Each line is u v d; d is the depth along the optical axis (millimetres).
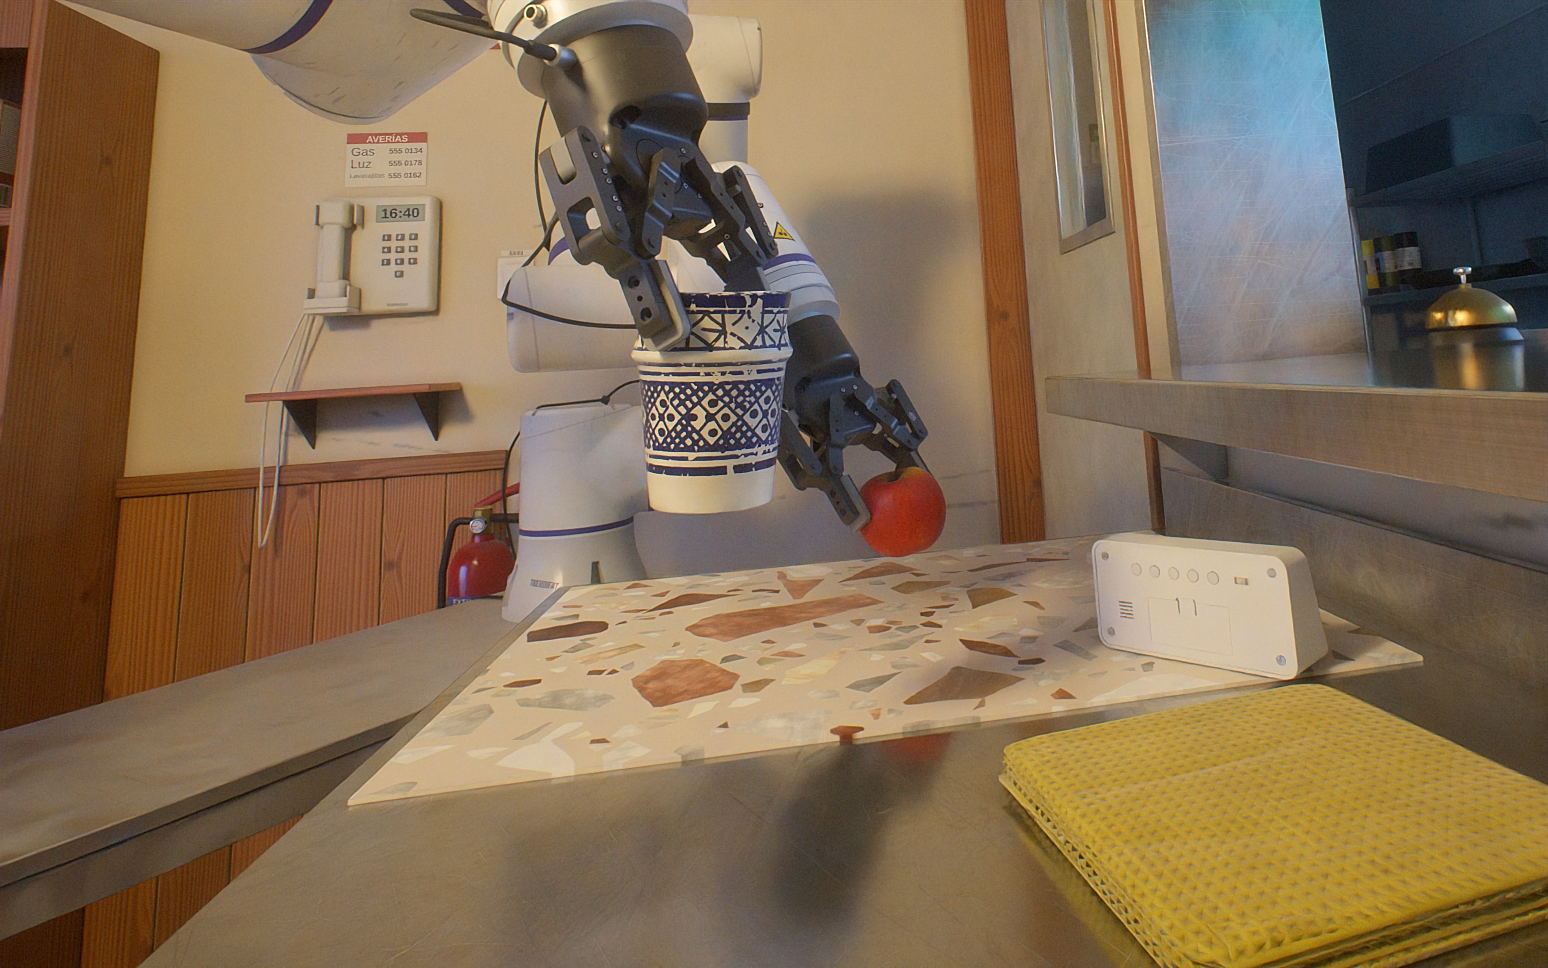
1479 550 531
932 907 325
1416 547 575
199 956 325
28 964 1472
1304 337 999
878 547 707
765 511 1893
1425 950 281
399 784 449
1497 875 296
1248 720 424
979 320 2037
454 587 1664
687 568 1850
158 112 1844
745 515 1886
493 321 1875
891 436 773
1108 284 1458
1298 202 1026
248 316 1804
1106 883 317
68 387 1600
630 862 368
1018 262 1997
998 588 757
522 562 1326
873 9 2127
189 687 1086
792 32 2086
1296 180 1031
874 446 783
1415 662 530
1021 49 1960
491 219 1910
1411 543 579
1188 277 990
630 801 421
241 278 1814
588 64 468
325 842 401
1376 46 4021
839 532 1909
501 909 341
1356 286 1019
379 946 324
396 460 1784
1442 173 2875
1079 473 1646
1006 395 1942
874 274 2018
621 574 1342
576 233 419
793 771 442
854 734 477
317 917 344
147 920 1602
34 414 1528
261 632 1706
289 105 1886
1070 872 341
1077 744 412
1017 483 1912
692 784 435
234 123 1863
